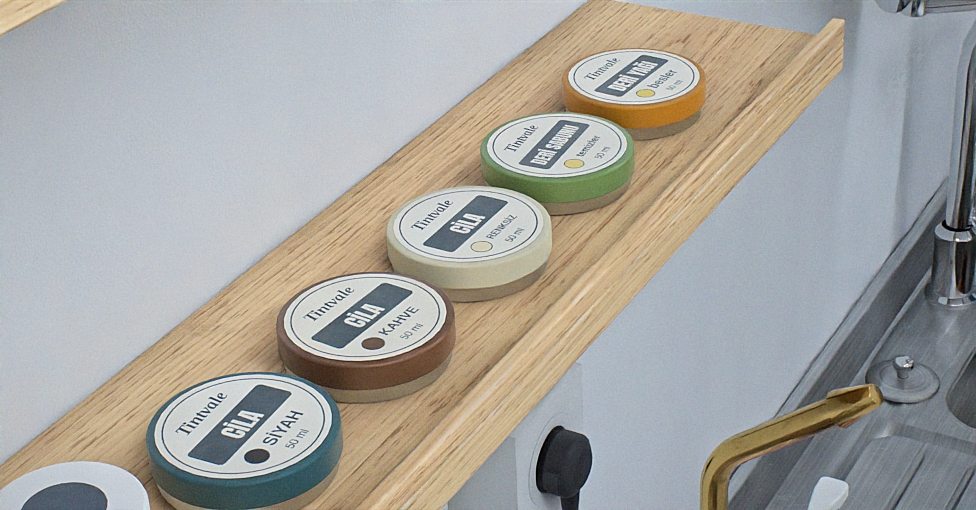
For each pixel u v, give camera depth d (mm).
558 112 968
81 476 665
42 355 773
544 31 1116
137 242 814
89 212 782
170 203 829
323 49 912
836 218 1700
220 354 821
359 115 953
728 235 1461
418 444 734
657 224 886
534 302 844
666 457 1435
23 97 733
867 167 1754
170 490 717
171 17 804
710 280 1445
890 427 1722
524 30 1093
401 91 984
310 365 777
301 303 815
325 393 753
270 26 869
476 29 1042
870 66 1701
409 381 778
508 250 845
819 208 1650
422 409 775
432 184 950
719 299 1471
